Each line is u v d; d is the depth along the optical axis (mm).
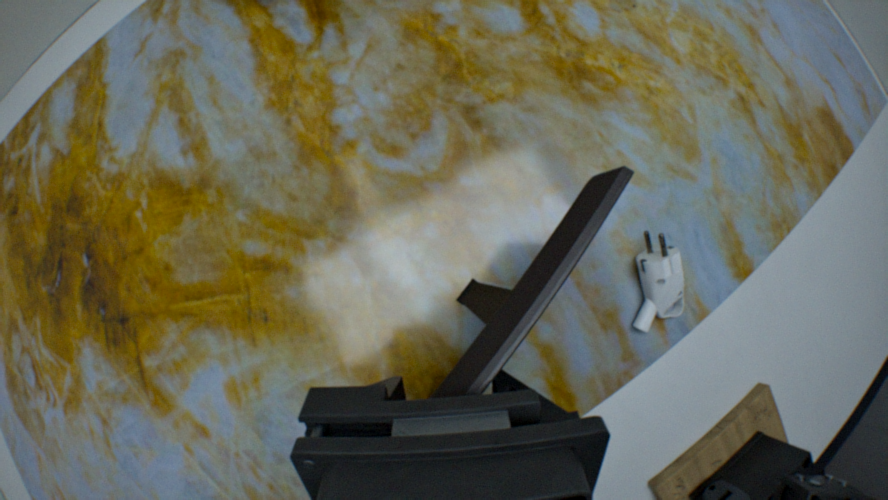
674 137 305
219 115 316
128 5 344
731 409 274
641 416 277
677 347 283
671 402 278
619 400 280
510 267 294
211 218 304
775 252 291
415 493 96
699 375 280
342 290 294
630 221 296
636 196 299
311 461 109
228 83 320
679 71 314
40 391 286
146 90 324
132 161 314
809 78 314
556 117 308
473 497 92
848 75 315
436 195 302
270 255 299
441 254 296
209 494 274
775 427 255
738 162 301
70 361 290
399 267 296
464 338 288
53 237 307
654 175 301
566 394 281
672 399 278
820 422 266
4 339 294
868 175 298
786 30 323
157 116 319
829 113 308
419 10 325
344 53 320
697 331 284
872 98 311
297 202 304
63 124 324
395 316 291
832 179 297
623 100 310
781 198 296
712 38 319
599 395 280
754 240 292
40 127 326
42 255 305
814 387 272
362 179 305
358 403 129
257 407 284
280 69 320
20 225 311
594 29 320
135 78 326
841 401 267
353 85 316
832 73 315
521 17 322
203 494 274
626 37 319
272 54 323
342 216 301
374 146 308
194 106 318
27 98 335
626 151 304
